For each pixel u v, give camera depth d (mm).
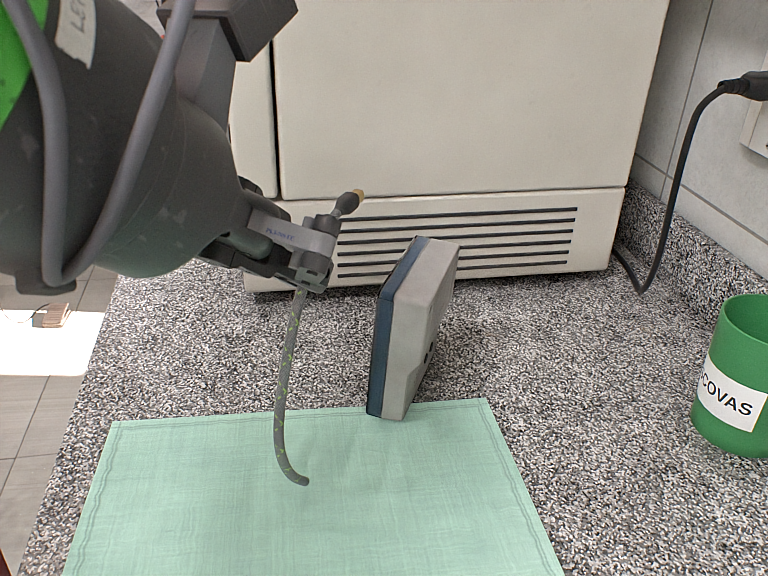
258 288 635
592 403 537
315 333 610
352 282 650
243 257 298
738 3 592
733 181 613
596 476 469
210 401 525
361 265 641
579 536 424
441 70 559
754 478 472
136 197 202
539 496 451
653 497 454
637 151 768
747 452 487
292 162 577
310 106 555
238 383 545
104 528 417
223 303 650
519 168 619
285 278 339
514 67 568
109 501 435
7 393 1875
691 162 672
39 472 1626
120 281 680
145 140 186
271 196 590
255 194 269
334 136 571
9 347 2061
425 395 539
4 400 1849
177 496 440
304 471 463
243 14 263
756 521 439
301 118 558
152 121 184
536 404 534
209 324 618
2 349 2051
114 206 191
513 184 626
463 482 459
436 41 545
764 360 447
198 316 629
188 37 267
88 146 182
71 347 2070
